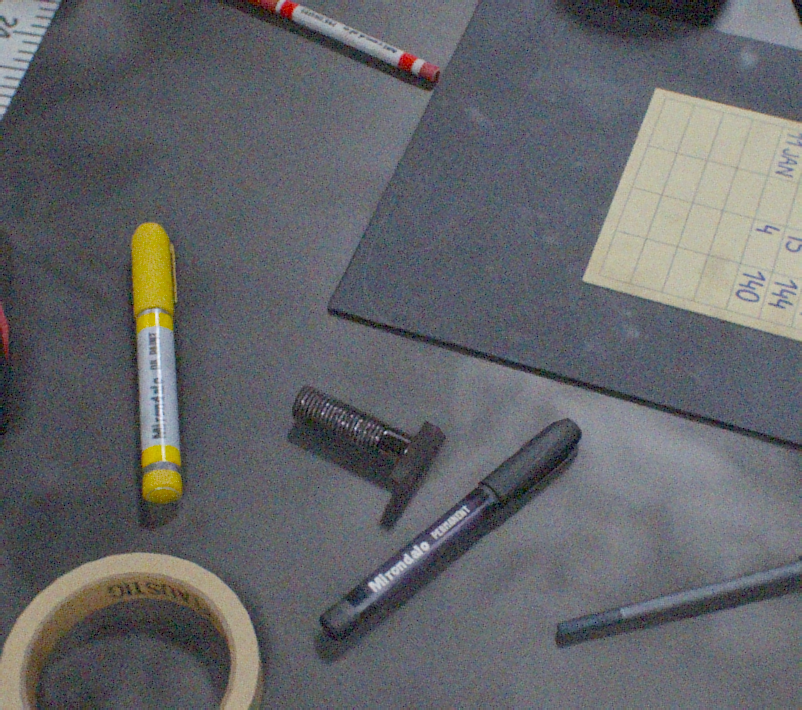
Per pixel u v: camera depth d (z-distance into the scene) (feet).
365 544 2.005
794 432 2.081
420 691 1.887
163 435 2.048
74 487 2.062
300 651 1.920
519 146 2.390
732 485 2.046
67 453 2.093
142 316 2.166
